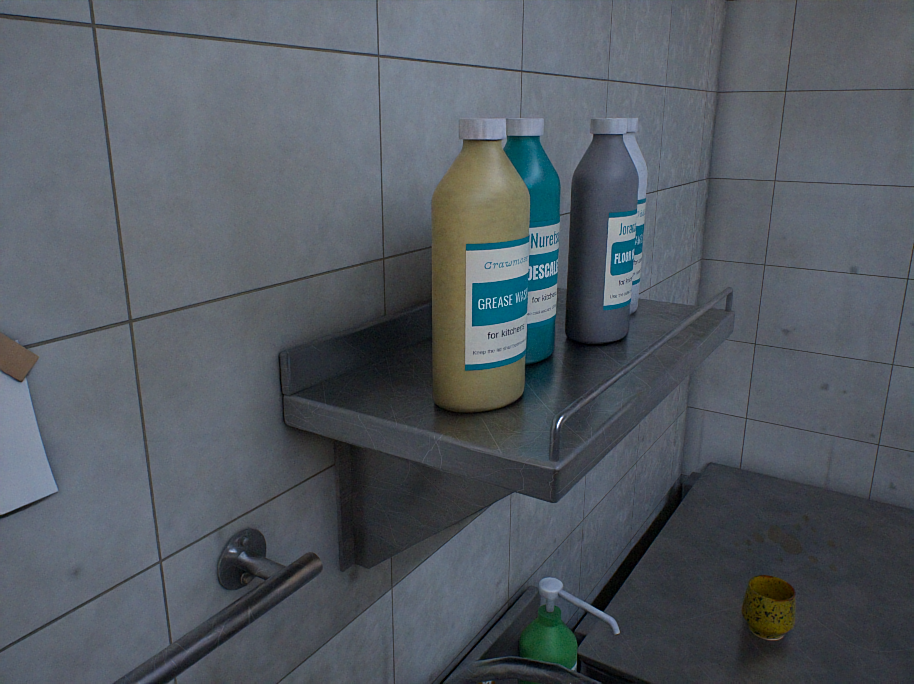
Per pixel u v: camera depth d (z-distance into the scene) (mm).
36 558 514
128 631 588
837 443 1826
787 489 1841
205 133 577
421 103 803
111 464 552
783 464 1908
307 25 648
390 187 780
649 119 1411
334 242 720
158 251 558
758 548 1590
